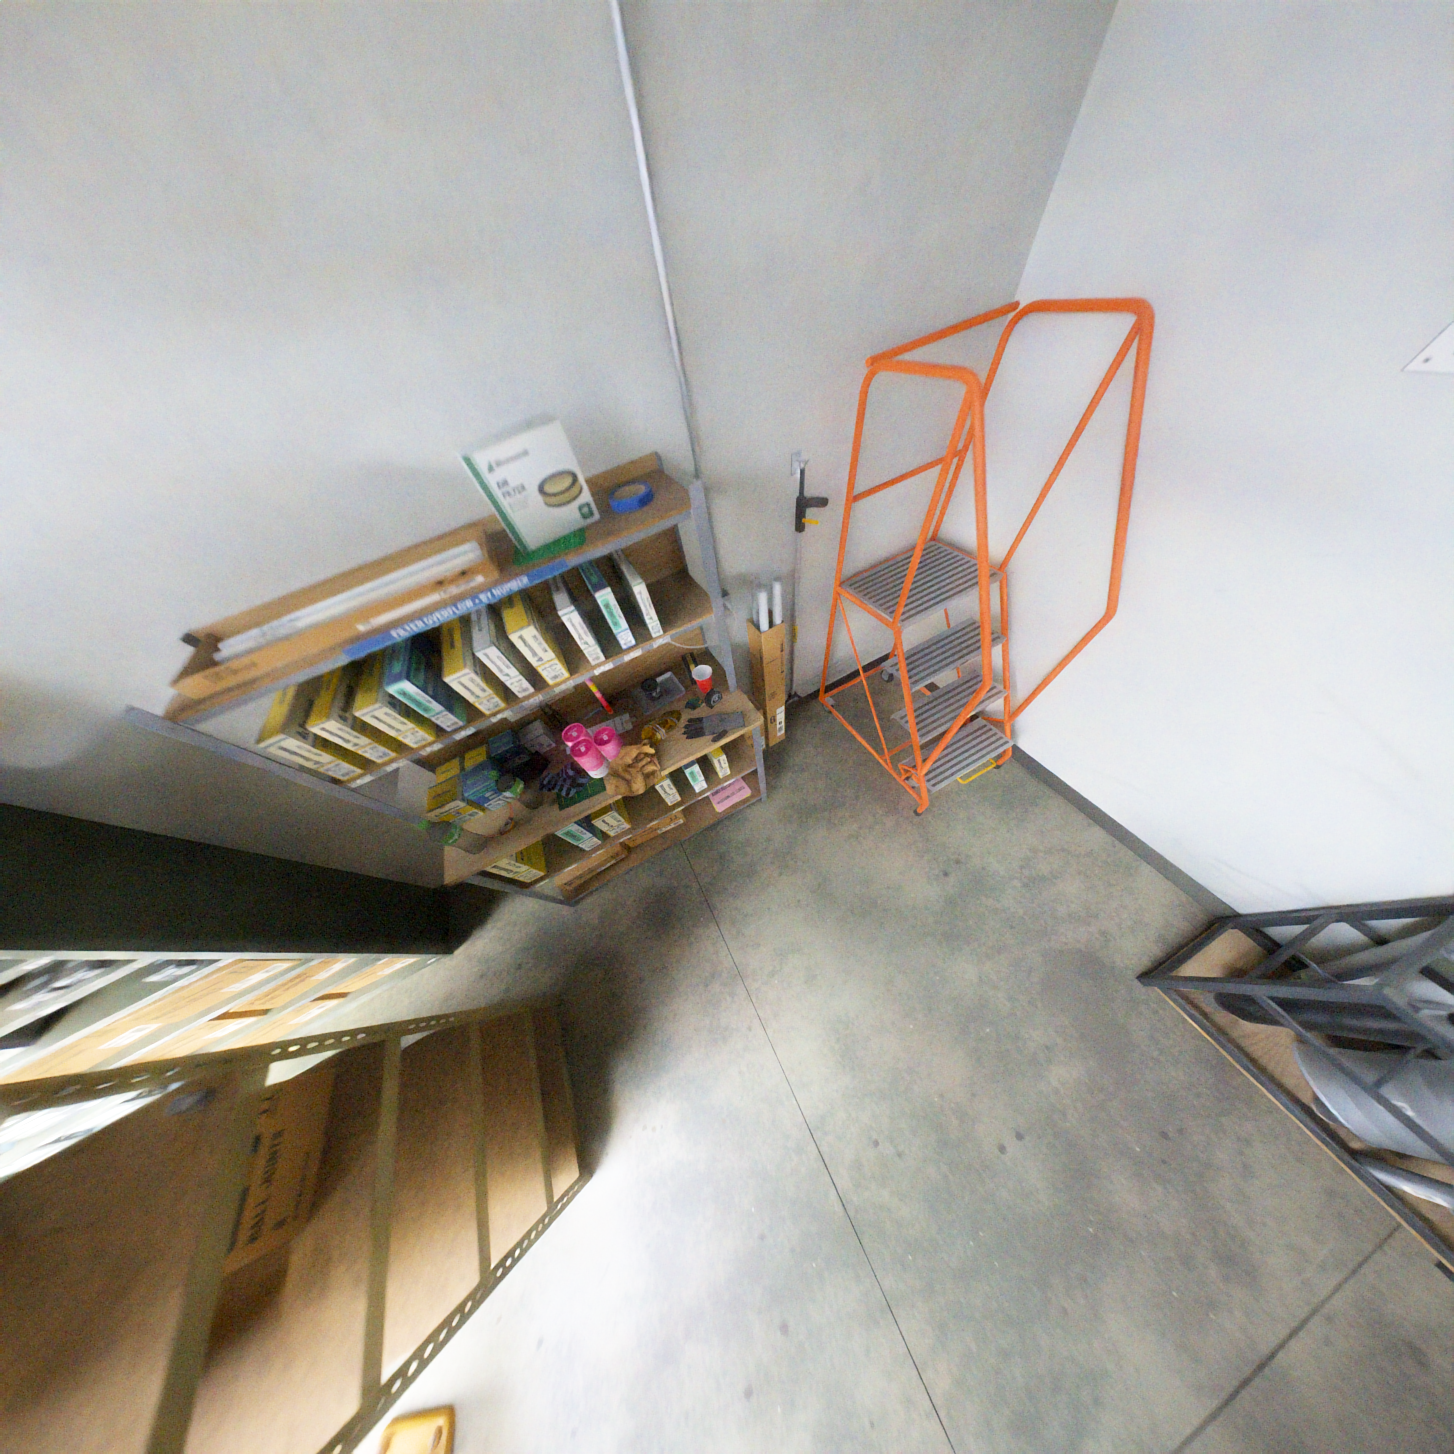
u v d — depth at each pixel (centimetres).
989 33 73.4
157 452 64.9
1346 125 65.5
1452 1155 84.1
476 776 124.1
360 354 67.1
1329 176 68.5
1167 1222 107.8
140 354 57.9
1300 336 77.8
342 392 69.2
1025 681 169.7
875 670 232.2
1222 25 70.5
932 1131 125.8
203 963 114.6
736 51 62.4
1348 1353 92.6
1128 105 82.6
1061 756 171.4
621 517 86.8
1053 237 101.0
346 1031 86.6
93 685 82.6
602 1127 140.8
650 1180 130.6
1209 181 78.6
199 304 57.2
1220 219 79.4
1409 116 61.4
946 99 77.2
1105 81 83.7
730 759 171.7
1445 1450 84.5
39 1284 56.7
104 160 47.7
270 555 80.5
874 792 199.0
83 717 85.7
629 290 76.4
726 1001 156.9
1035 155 90.6
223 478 70.2
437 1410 110.4
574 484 80.2
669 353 86.3
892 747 212.8
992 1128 123.8
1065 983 141.5
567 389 82.9
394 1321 85.7
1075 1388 96.0
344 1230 75.1
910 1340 104.0
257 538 77.8
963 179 87.7
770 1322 109.7
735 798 199.7
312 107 50.9
